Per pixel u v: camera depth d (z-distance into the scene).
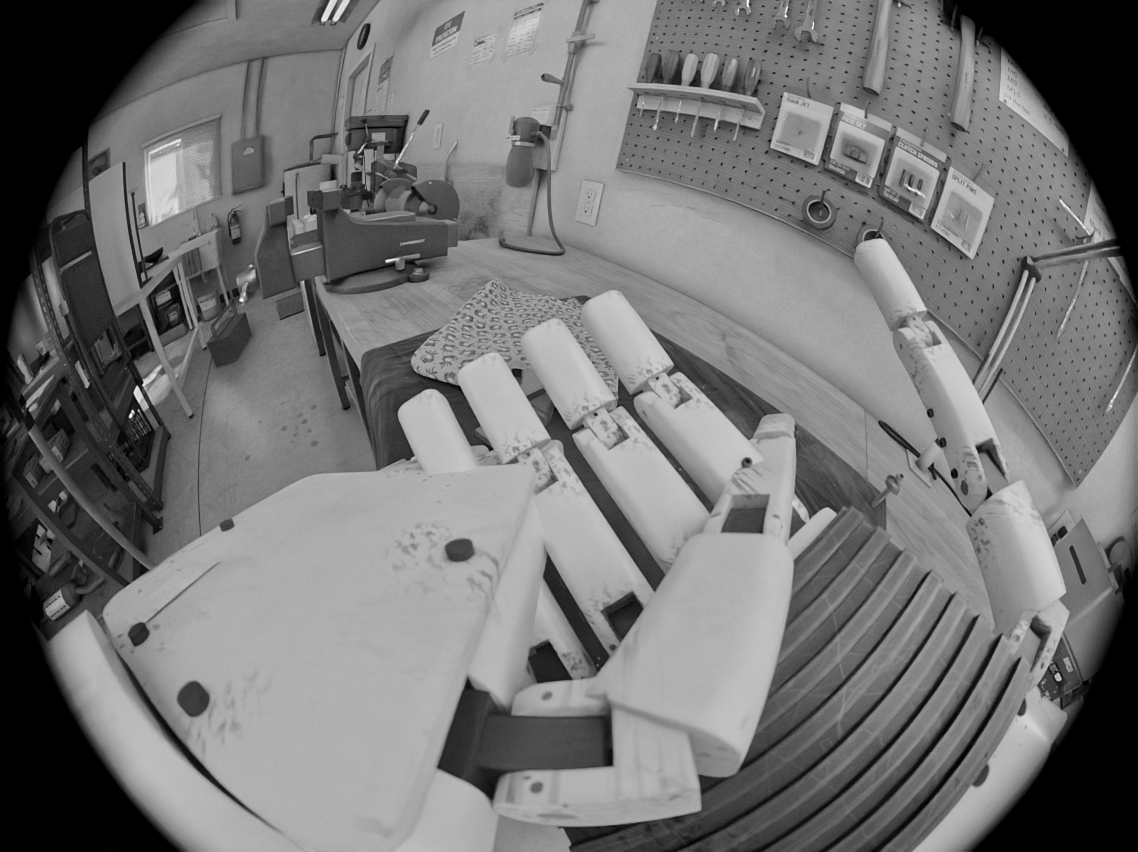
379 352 0.301
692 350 0.439
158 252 1.018
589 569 0.066
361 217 0.390
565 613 0.163
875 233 0.309
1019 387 0.192
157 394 1.070
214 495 0.870
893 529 0.254
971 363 0.276
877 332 0.405
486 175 0.850
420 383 0.279
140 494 0.587
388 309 0.380
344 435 1.306
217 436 1.070
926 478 0.344
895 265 0.060
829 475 0.297
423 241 0.453
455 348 0.297
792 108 0.288
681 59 0.347
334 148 1.983
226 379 1.358
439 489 0.068
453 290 0.450
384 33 0.786
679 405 0.087
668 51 0.325
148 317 0.611
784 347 0.552
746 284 0.553
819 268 0.438
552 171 0.719
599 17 0.365
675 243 0.614
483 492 0.065
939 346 0.051
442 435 0.081
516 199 0.820
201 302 1.644
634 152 0.538
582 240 0.769
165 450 0.848
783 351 0.549
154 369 1.201
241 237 1.898
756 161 0.399
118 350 0.932
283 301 2.177
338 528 0.051
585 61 0.473
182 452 0.919
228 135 1.019
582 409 0.083
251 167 1.458
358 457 1.242
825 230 0.382
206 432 1.058
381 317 0.361
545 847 0.400
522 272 0.556
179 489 0.794
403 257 0.425
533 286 0.507
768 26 0.199
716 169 0.456
